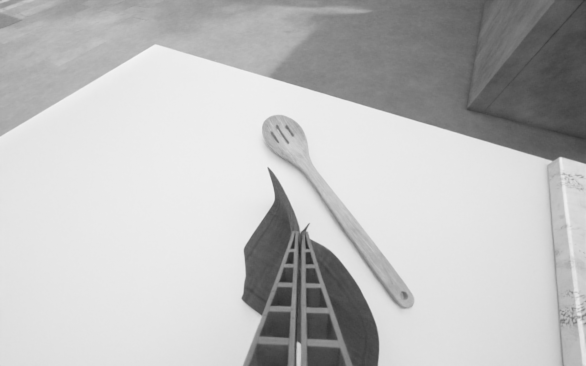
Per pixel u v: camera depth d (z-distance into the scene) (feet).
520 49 4.206
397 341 0.639
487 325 0.650
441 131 1.081
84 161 1.075
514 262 0.741
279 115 1.098
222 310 0.702
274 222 0.853
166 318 0.696
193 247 0.818
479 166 0.959
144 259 0.801
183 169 1.021
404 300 0.669
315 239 0.814
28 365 0.646
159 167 1.034
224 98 1.300
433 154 1.006
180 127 1.179
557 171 0.879
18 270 0.799
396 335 0.647
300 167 0.945
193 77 1.436
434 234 0.805
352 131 1.107
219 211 0.894
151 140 1.135
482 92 5.024
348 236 0.790
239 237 0.831
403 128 1.103
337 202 0.847
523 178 0.917
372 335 0.555
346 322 0.636
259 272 0.737
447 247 0.778
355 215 0.859
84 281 0.768
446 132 1.076
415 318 0.668
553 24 3.784
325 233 0.825
